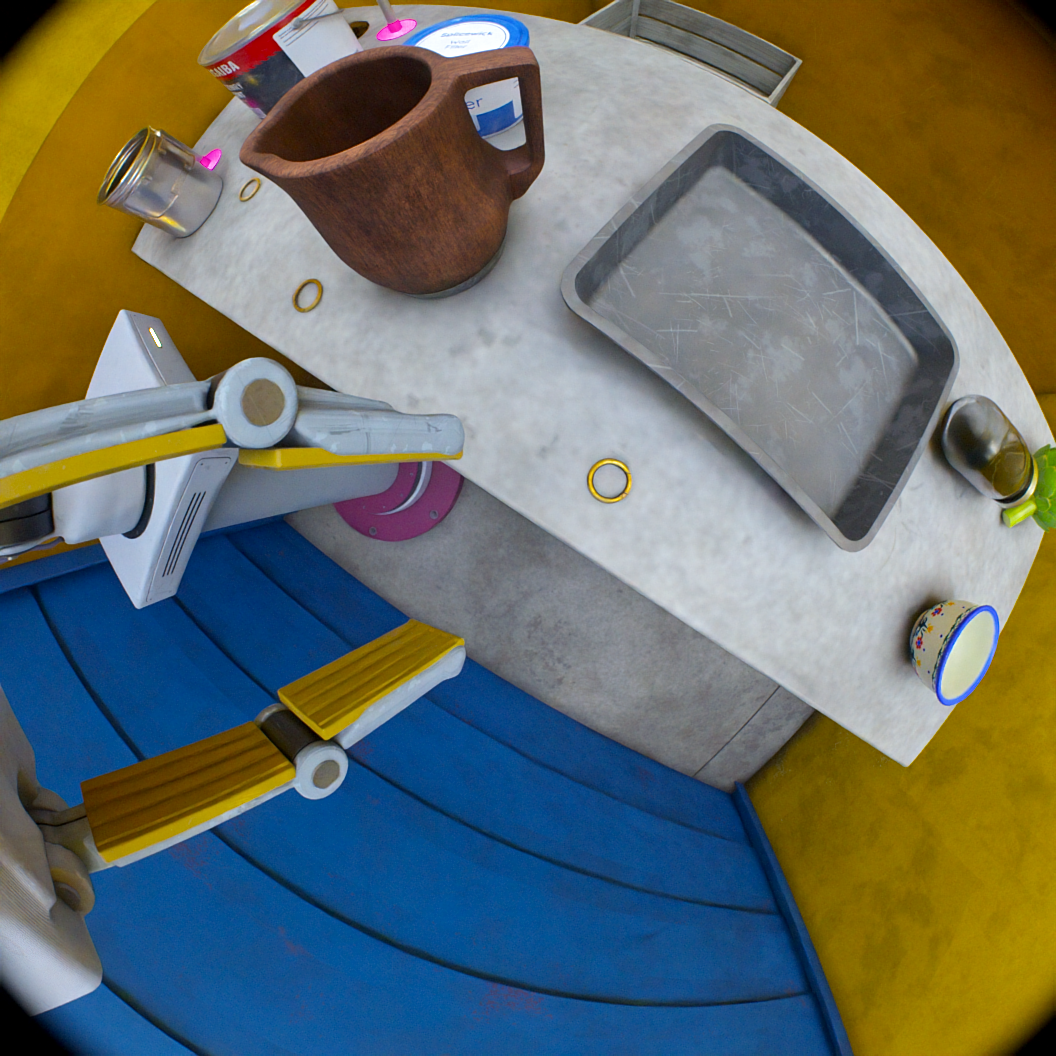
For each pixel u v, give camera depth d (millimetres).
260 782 62
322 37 148
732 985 413
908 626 295
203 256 288
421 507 1152
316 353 298
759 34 399
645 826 906
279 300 292
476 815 695
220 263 288
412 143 119
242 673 628
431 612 1252
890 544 285
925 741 314
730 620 308
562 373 288
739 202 247
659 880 719
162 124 184
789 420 275
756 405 276
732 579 302
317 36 143
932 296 239
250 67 135
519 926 471
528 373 290
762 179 224
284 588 964
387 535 1174
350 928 328
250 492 497
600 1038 266
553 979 379
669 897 670
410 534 1168
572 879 628
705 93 226
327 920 321
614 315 274
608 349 283
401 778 679
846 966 373
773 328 264
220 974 149
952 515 273
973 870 296
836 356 262
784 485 240
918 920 324
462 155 149
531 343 286
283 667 731
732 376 274
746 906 695
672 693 1237
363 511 1070
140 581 333
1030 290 430
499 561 1208
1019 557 267
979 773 464
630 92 234
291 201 274
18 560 288
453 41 159
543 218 268
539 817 777
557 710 1272
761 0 280
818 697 314
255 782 61
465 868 549
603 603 1205
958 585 283
